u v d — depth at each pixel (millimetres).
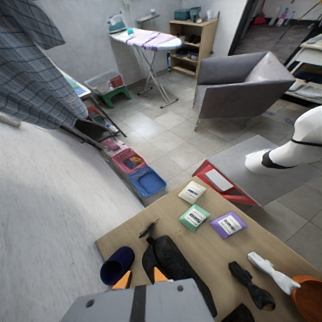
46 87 409
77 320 88
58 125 548
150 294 107
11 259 236
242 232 361
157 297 104
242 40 2731
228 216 376
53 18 1223
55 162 634
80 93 958
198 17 1643
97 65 1743
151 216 415
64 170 636
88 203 560
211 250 349
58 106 491
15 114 407
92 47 1558
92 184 743
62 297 246
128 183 1361
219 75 1233
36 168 492
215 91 965
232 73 1193
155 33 1267
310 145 317
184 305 95
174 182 1298
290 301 285
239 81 1264
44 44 354
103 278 292
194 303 96
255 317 280
